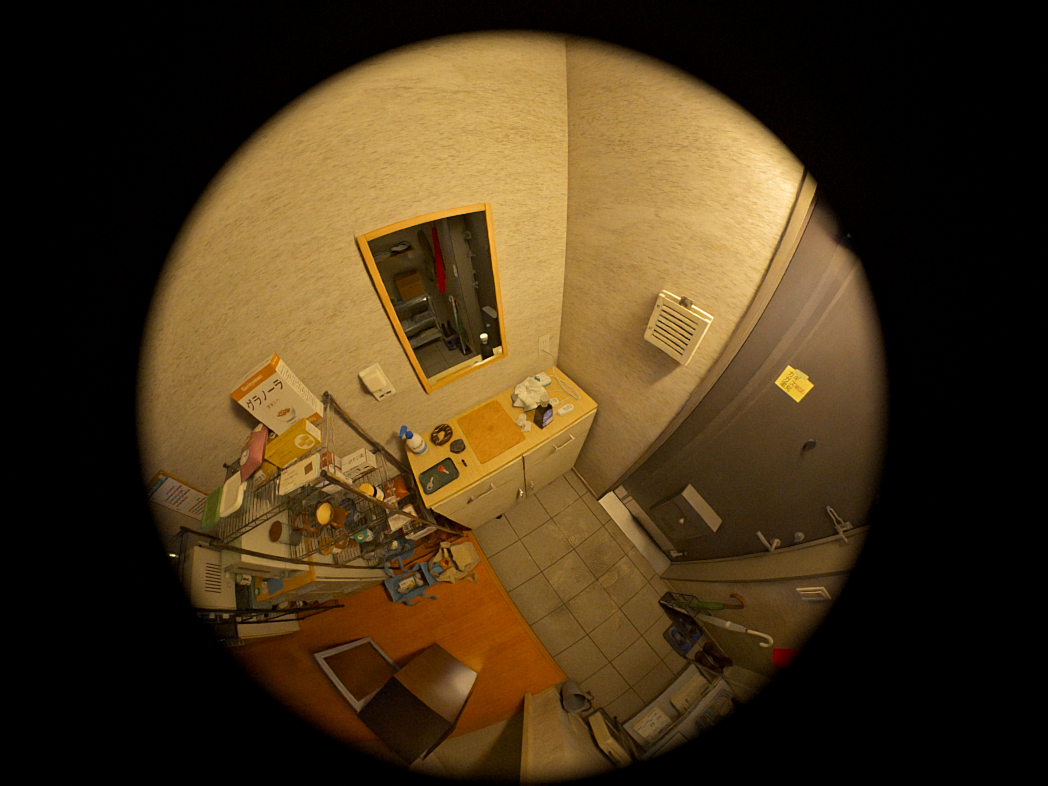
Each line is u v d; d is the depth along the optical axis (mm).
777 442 430
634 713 505
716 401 624
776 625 309
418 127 256
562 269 817
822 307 199
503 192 489
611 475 1280
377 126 211
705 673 580
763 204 169
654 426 803
